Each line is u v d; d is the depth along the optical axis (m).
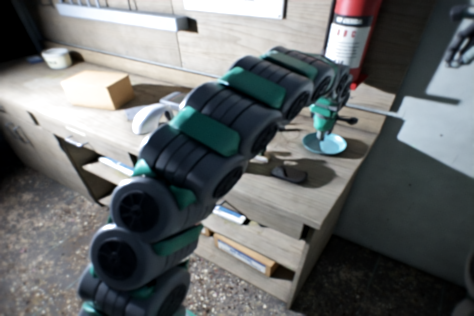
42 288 1.450
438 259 1.406
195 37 1.289
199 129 0.325
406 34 0.873
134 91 1.445
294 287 1.164
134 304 0.350
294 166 0.944
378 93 1.028
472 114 0.935
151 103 1.333
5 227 1.769
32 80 1.574
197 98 0.340
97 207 1.900
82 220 1.811
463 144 1.008
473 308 0.297
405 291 1.426
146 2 1.306
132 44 1.532
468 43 0.591
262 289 1.356
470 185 1.088
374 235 1.531
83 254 1.610
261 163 0.959
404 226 1.384
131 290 0.348
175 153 0.324
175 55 1.422
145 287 0.342
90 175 1.723
